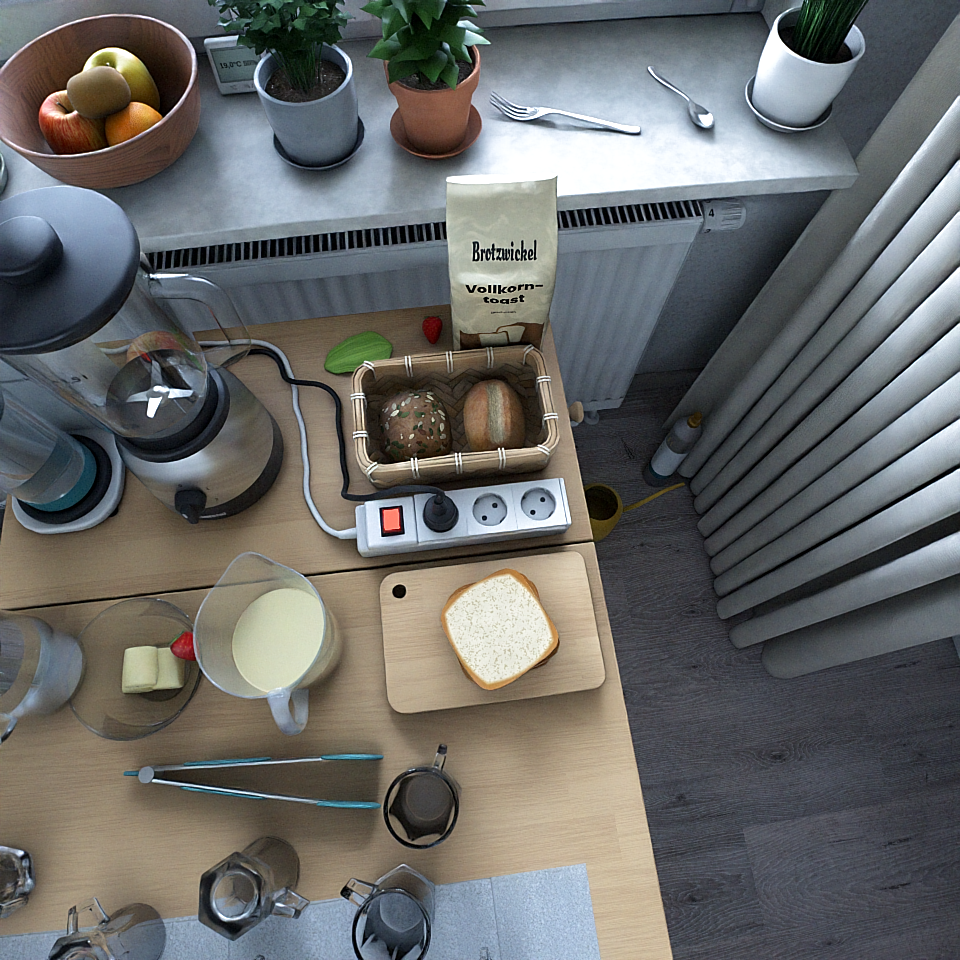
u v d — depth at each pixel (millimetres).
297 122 698
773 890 1256
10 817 634
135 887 613
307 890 615
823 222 902
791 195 1086
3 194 764
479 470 735
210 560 733
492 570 709
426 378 789
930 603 825
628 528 1531
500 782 652
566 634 684
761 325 1137
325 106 688
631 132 799
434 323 818
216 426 633
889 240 775
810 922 1235
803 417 1048
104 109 686
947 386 704
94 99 673
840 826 1299
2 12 746
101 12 765
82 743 661
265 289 954
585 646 680
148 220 748
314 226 757
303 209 754
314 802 623
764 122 801
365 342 832
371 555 725
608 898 614
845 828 1297
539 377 742
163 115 792
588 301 1088
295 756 659
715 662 1419
